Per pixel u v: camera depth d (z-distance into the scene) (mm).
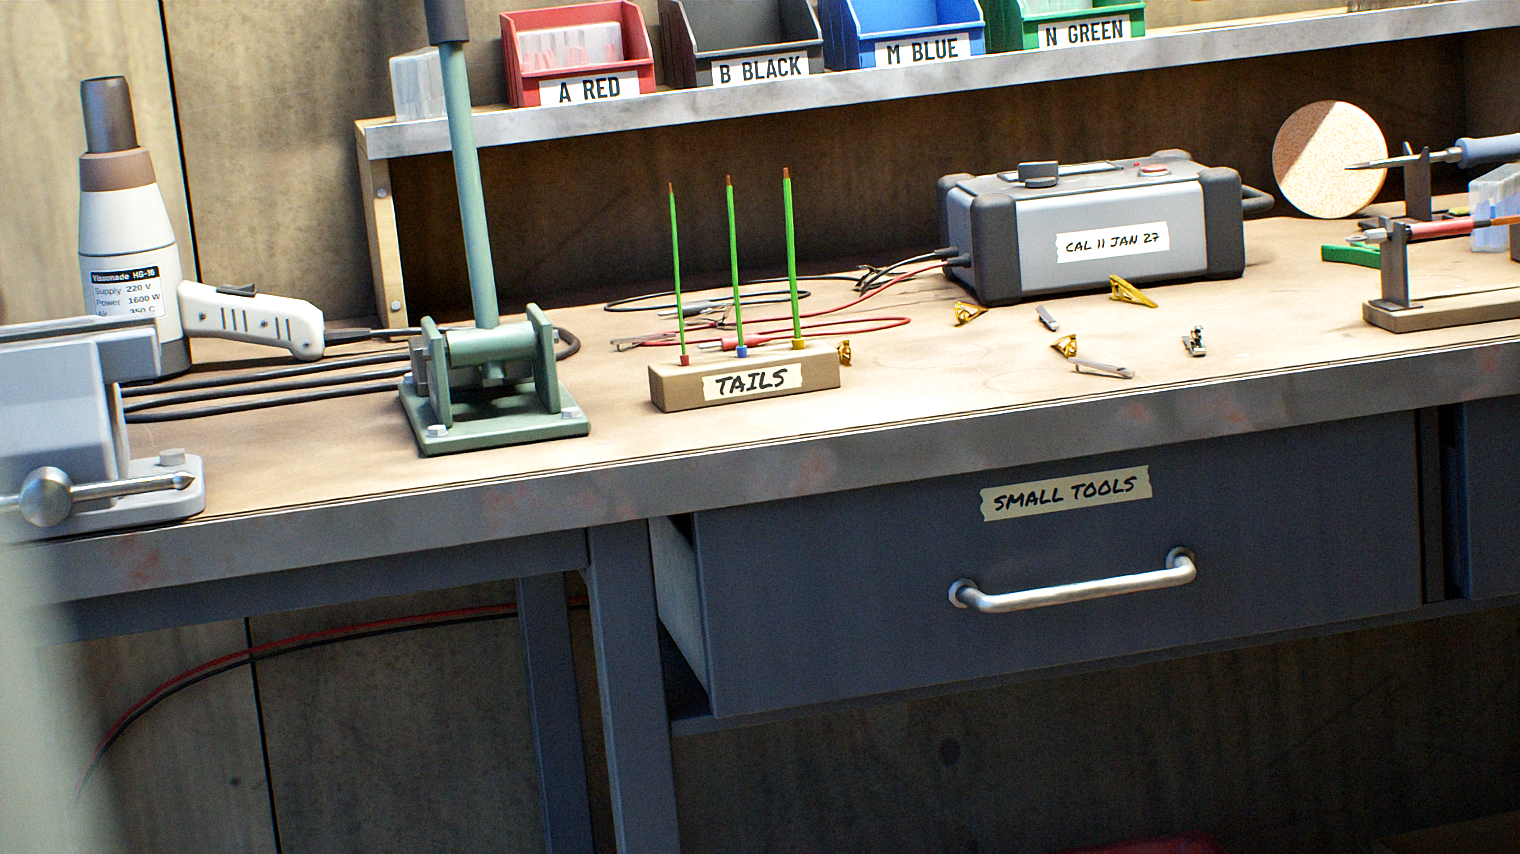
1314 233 2287
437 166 2313
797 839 2502
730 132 2357
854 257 2381
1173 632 1856
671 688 1881
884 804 2513
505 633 2407
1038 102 2408
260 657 2351
